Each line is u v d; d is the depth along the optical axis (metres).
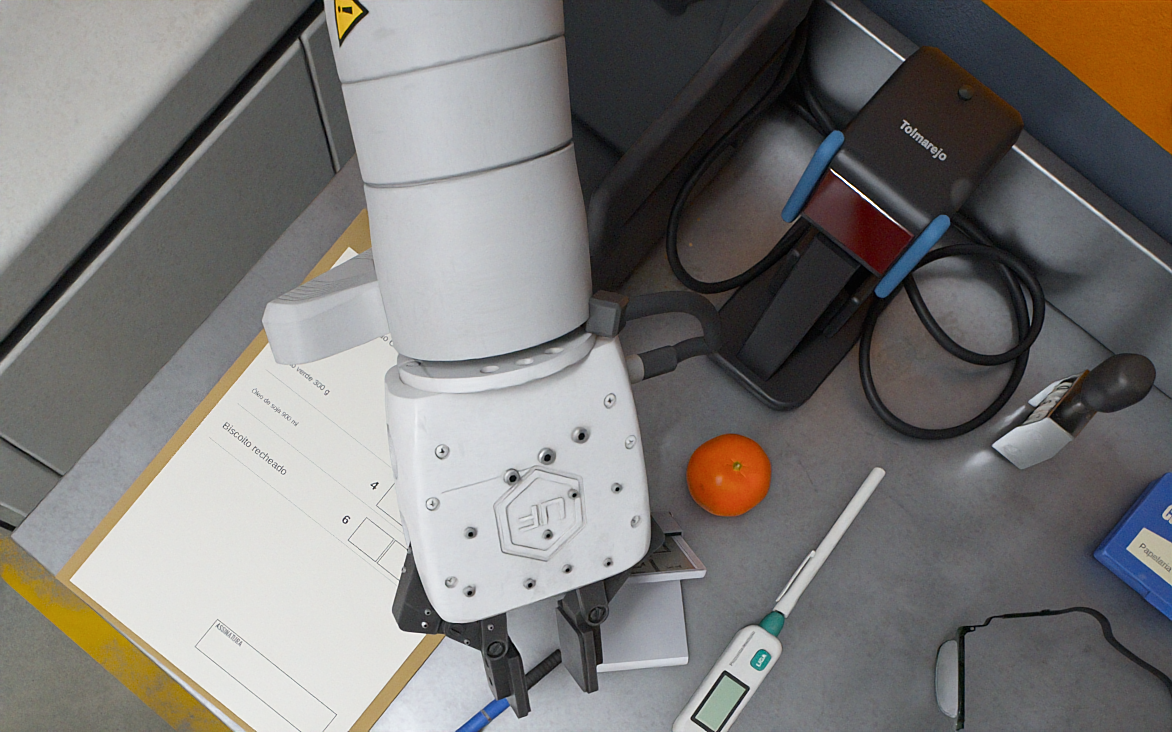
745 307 0.537
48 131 0.610
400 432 0.292
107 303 0.722
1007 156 0.489
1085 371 0.491
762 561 0.538
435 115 0.227
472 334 0.263
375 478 0.538
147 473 0.539
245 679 0.530
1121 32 0.419
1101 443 0.543
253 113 0.706
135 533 0.536
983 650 0.534
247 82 0.688
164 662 0.532
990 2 0.448
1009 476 0.541
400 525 0.536
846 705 0.532
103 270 0.692
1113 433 0.543
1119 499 0.540
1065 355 0.546
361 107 0.236
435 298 0.258
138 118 0.618
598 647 0.394
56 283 0.677
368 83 0.229
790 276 0.445
